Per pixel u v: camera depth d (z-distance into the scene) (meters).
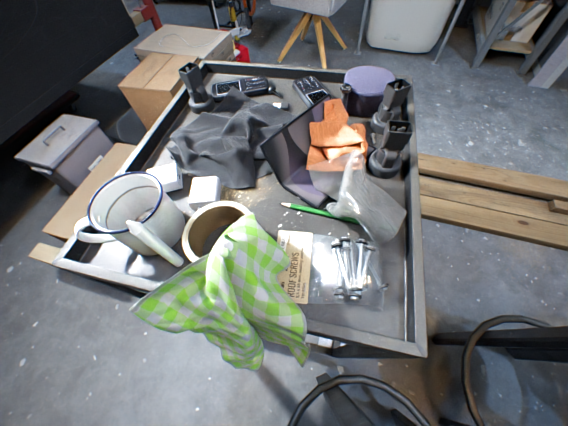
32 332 1.007
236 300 0.252
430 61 1.920
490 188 1.266
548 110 1.566
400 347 0.243
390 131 0.322
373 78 0.429
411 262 0.294
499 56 1.921
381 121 0.423
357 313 0.284
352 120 0.457
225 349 0.402
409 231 0.319
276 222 0.352
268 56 2.069
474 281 1.032
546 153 1.378
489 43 1.695
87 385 0.901
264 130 0.434
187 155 0.411
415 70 1.863
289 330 0.268
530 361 0.873
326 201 0.366
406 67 1.889
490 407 0.812
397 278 0.302
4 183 1.461
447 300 0.998
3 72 0.922
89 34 1.169
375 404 0.835
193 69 0.427
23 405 0.874
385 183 0.378
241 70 0.544
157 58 1.148
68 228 0.967
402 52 2.007
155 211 0.279
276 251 0.280
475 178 1.217
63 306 1.059
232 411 0.844
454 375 0.865
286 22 2.397
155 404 0.863
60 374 0.923
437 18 1.692
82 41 1.150
